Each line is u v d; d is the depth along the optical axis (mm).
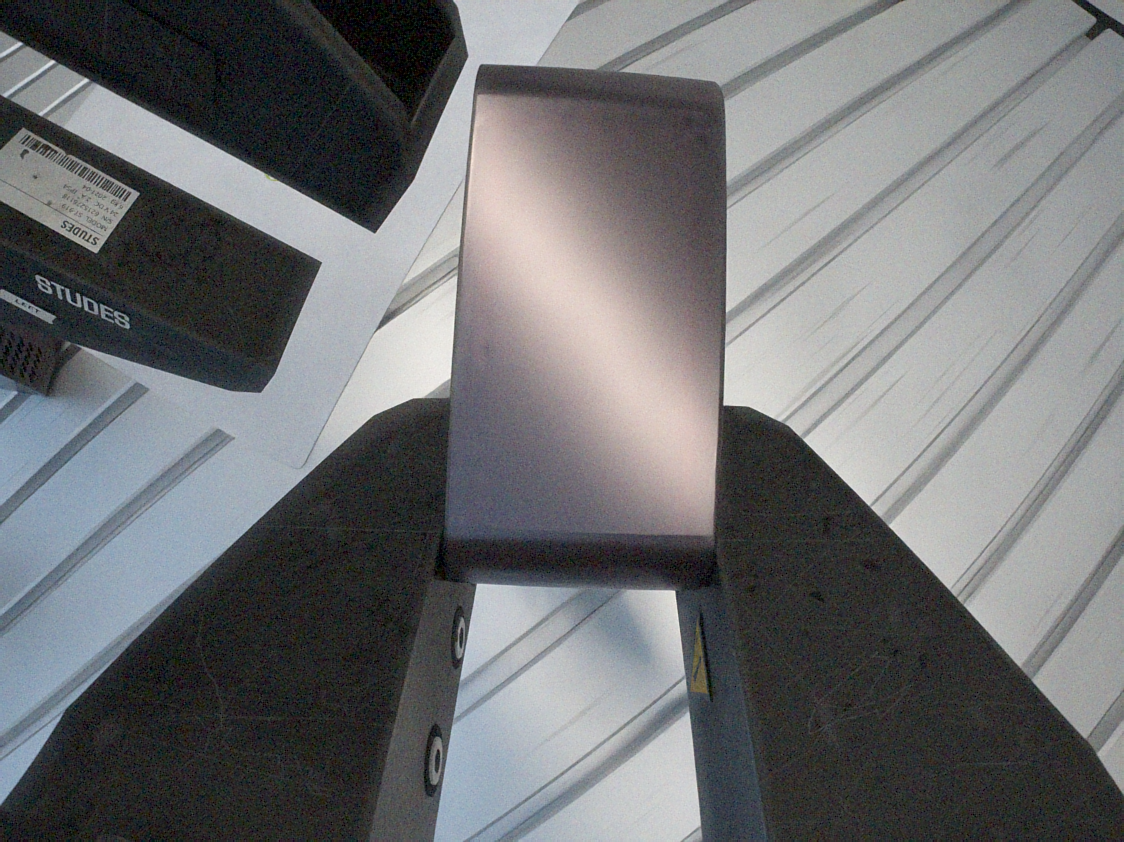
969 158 268
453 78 67
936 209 258
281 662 54
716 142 68
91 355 245
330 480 76
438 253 254
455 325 66
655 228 67
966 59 290
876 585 62
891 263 249
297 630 57
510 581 68
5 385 230
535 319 66
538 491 66
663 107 68
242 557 65
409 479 77
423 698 59
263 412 235
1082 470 220
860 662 54
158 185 93
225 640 55
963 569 210
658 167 68
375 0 62
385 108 52
